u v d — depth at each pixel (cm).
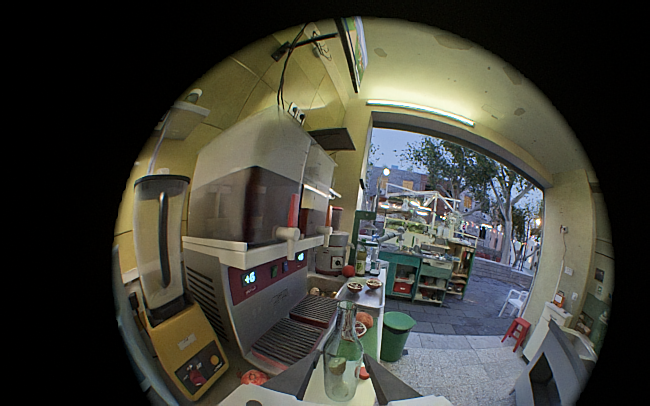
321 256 99.1
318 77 48.7
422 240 304.4
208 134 18.7
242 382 20.9
